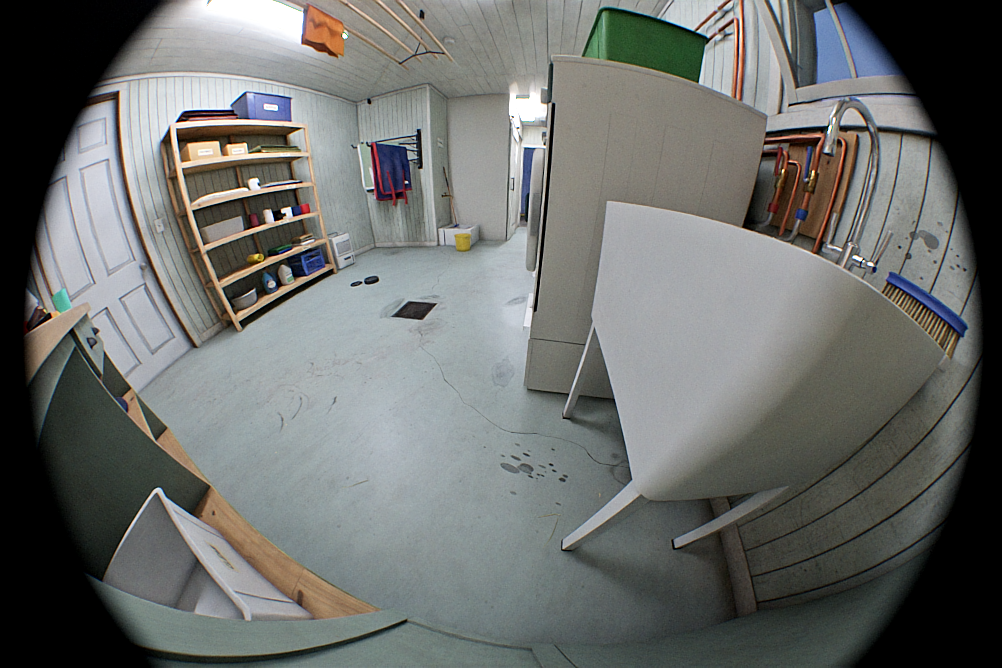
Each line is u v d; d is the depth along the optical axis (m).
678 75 0.374
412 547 0.552
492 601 0.443
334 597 0.331
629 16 0.288
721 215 0.529
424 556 0.535
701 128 0.405
